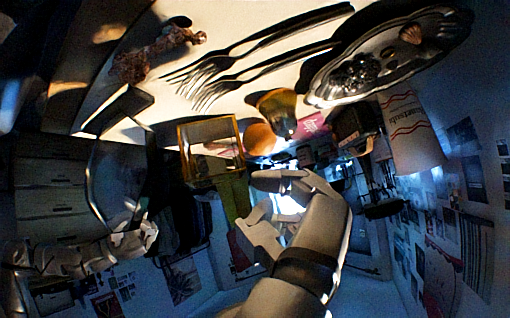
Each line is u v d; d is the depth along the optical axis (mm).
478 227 309
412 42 142
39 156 790
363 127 334
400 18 106
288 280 92
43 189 810
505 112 161
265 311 70
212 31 127
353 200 2320
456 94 317
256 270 2992
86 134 197
